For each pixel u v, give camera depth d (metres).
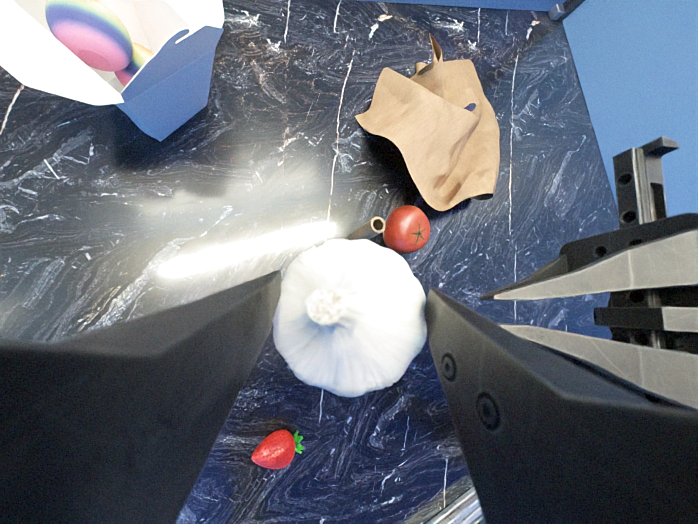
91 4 0.210
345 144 0.379
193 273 0.301
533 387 0.051
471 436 0.069
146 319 0.053
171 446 0.051
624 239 0.129
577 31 0.557
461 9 0.478
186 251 0.301
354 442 0.345
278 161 0.345
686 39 0.445
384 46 0.416
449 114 0.349
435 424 0.387
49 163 0.268
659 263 0.108
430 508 0.373
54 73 0.194
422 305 0.101
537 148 0.513
